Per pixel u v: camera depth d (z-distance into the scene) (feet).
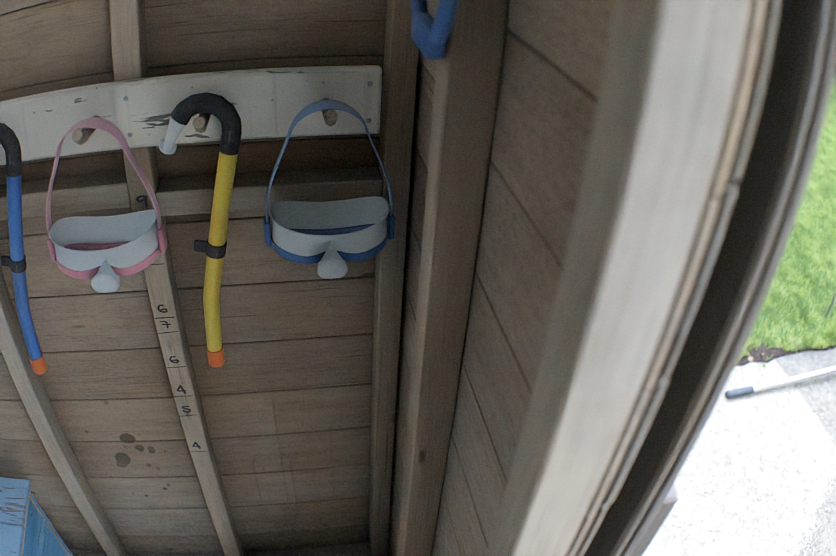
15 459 3.621
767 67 0.749
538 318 1.557
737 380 6.979
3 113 2.178
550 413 1.113
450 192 1.869
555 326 1.075
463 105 1.716
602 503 1.319
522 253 1.639
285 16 2.491
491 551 1.504
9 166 2.165
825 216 10.961
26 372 3.056
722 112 0.780
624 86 0.789
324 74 2.468
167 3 2.327
